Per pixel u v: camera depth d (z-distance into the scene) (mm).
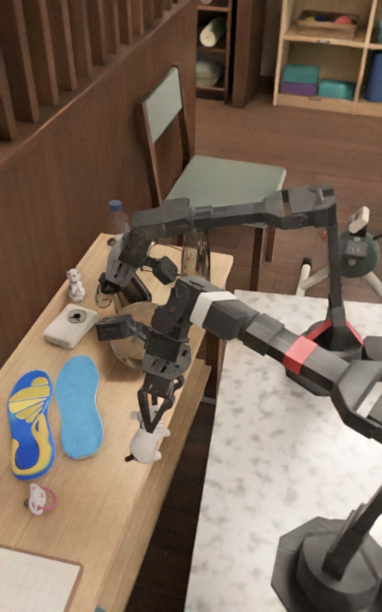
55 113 1425
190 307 796
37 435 1160
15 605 926
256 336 751
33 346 1373
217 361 1869
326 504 1091
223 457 1165
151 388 814
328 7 3837
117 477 1110
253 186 2193
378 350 1325
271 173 2273
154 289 1542
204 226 1113
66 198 1581
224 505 1086
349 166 3308
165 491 1543
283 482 1125
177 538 1615
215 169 2291
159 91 2005
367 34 3543
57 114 1427
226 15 4035
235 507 1083
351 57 3990
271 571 993
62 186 1545
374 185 3146
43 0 1314
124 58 1756
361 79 3713
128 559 1402
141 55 1916
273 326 768
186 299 792
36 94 1443
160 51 2086
